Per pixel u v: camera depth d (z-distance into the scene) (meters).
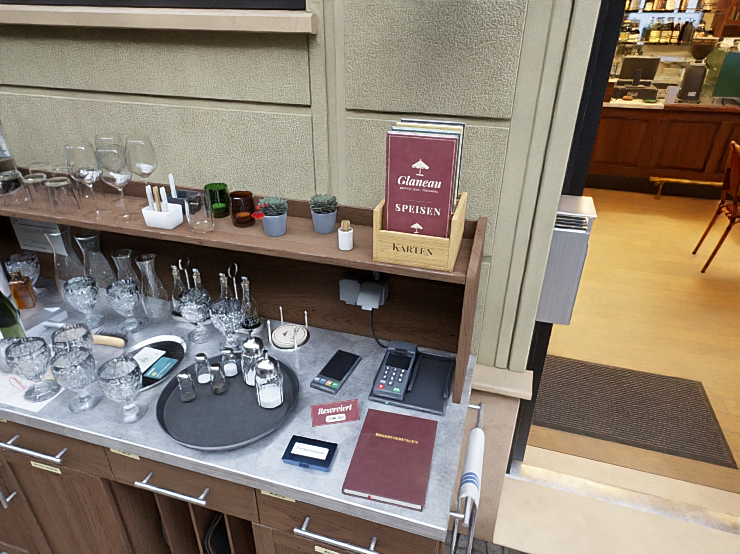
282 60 1.324
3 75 1.617
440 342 1.486
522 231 1.352
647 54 6.735
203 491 1.231
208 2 1.403
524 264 1.399
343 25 1.244
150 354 1.474
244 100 1.409
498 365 1.577
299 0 1.329
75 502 1.471
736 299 3.459
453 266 1.156
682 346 2.994
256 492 1.167
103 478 1.364
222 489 1.203
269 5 1.357
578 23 1.096
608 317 3.260
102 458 1.299
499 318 1.502
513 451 2.115
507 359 1.562
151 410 1.284
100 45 1.464
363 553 1.080
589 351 2.947
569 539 1.932
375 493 1.046
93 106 1.570
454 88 1.230
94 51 1.479
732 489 2.134
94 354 1.485
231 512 1.238
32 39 1.523
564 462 2.247
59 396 1.330
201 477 1.205
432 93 1.250
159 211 1.353
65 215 1.434
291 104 1.383
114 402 1.310
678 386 2.683
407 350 1.396
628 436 2.377
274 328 1.600
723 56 4.720
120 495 1.425
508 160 1.280
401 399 1.290
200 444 1.180
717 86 4.807
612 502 2.071
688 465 2.239
